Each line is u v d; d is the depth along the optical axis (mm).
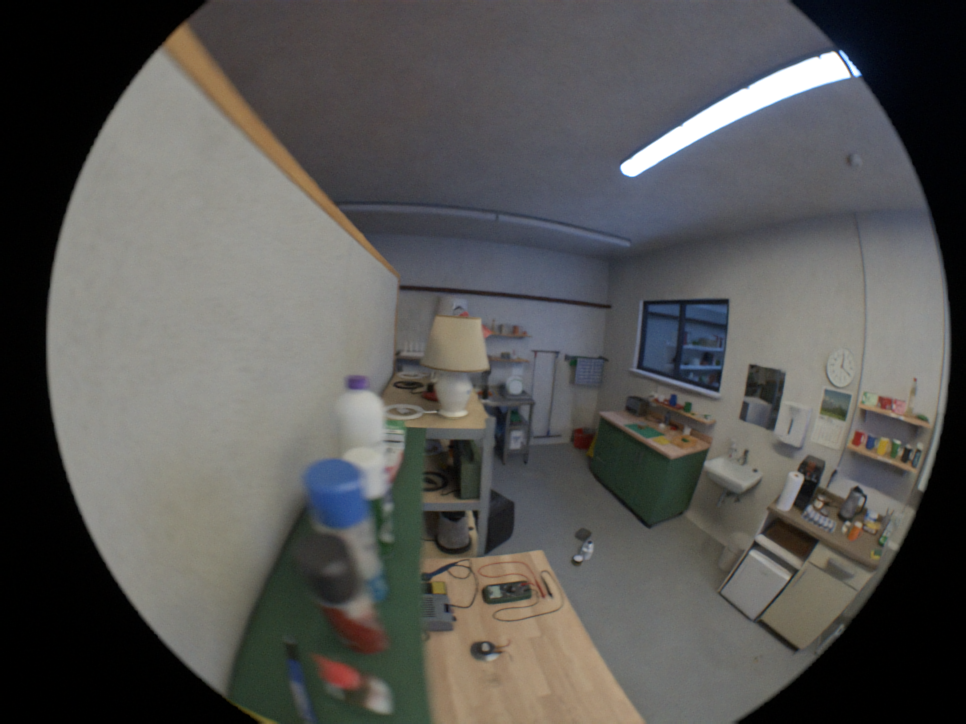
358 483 221
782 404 1326
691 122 788
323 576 123
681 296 2662
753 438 1625
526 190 2019
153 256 93
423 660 149
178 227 117
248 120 153
